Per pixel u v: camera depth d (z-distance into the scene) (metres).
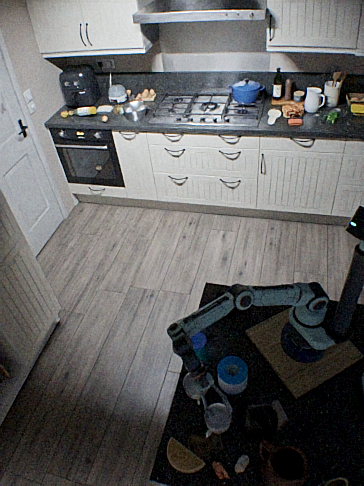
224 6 2.400
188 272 3.046
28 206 3.191
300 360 1.409
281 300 1.196
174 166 3.216
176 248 3.262
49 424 2.263
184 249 3.243
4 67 2.706
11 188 2.974
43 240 3.439
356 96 2.935
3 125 2.796
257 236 3.268
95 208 3.803
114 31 2.789
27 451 2.147
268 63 3.013
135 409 2.286
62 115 3.270
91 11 2.722
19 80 2.876
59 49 2.997
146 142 3.124
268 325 1.547
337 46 2.457
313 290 1.248
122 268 3.155
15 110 2.894
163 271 3.082
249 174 3.072
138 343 2.618
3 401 2.214
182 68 3.227
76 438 2.188
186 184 3.310
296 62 2.952
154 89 3.413
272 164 2.957
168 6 2.505
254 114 2.853
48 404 2.359
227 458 1.217
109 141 3.214
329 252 3.049
